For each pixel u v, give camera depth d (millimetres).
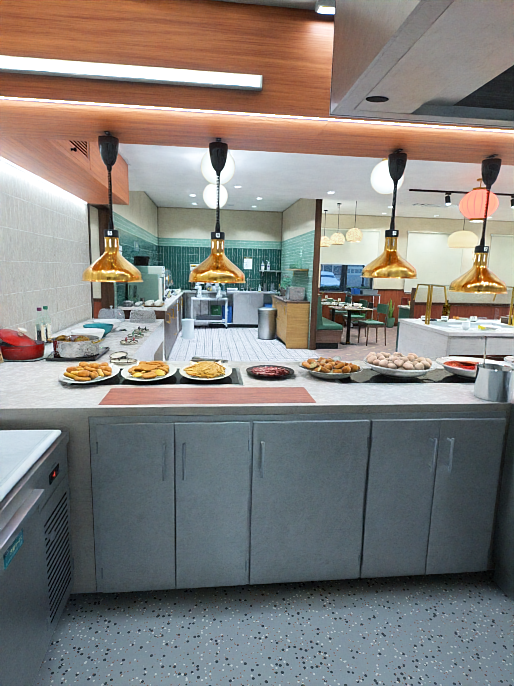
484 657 1704
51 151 2482
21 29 1646
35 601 1447
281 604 1947
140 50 1702
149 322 4502
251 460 1907
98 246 5806
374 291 11344
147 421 1824
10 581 1262
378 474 1965
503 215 10858
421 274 11885
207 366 2299
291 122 1890
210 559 1946
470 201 4679
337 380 2326
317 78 1792
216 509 1907
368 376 2438
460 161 2472
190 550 1928
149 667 1625
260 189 5719
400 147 2225
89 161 3070
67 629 1785
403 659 1686
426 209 10172
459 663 1675
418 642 1765
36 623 1457
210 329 10564
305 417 1900
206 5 1700
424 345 4903
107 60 1696
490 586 2093
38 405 1795
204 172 2960
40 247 3348
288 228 10389
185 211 10941
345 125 1911
